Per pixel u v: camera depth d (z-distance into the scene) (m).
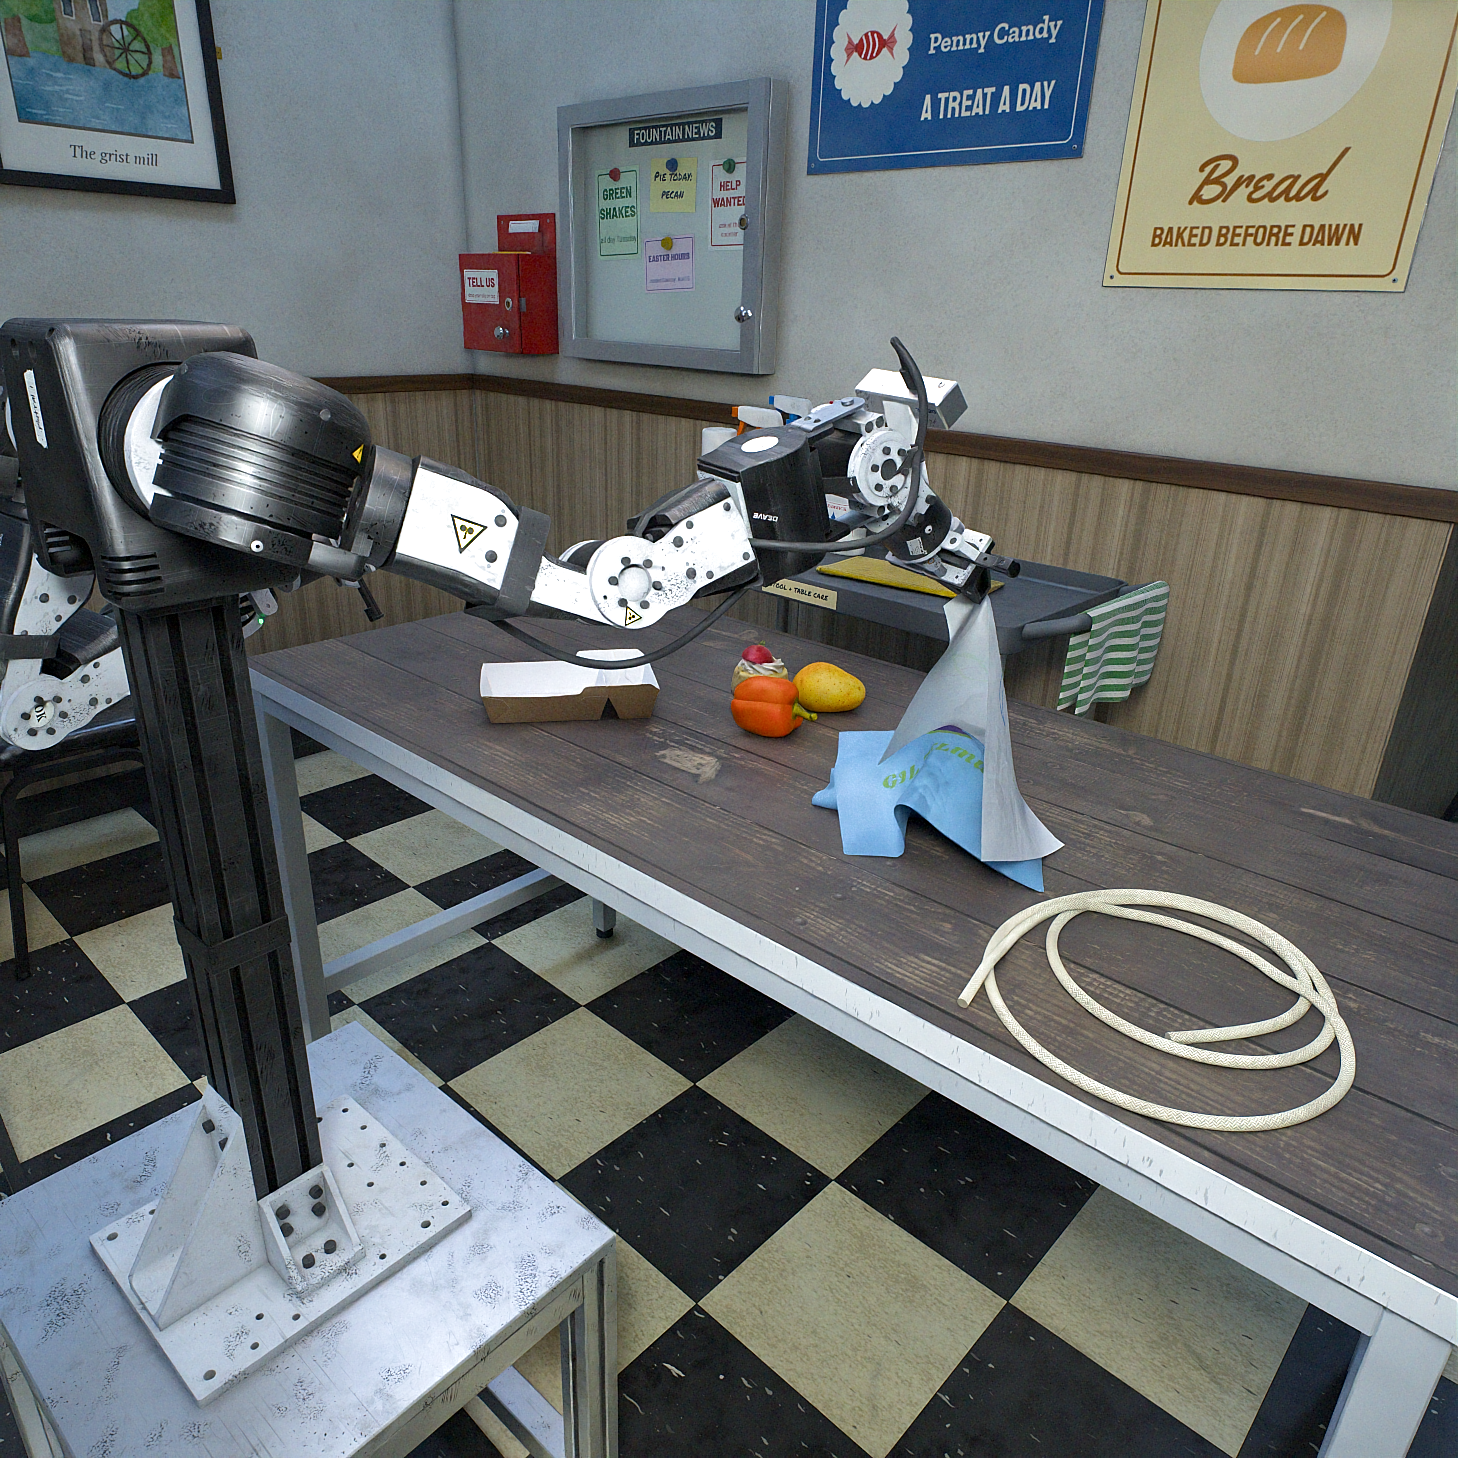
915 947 0.879
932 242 1.984
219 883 0.780
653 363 2.467
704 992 2.059
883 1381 1.326
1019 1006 0.809
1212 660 1.827
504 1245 0.938
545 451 2.938
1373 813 1.149
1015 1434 1.269
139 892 2.327
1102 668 1.581
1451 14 1.392
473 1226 0.956
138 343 0.612
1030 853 0.993
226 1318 0.852
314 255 2.651
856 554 2.040
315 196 2.612
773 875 0.982
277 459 0.546
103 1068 1.805
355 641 1.589
